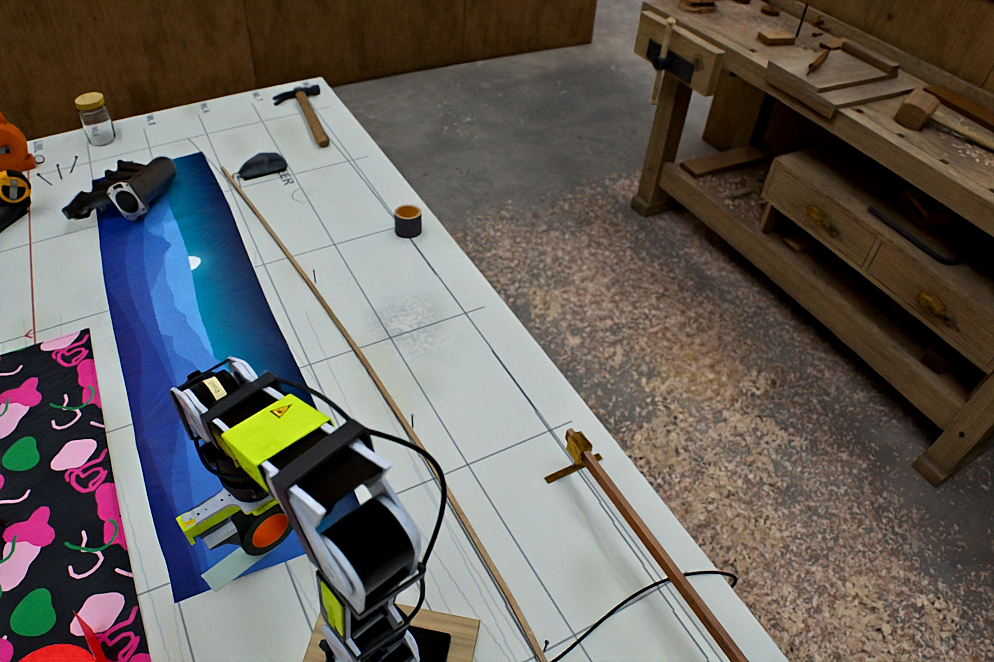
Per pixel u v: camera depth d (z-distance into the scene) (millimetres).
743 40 2225
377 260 1368
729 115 3227
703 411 2162
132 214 1404
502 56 4059
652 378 2255
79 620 770
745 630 862
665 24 2278
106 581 860
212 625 833
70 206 1359
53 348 1151
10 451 993
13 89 2870
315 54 3494
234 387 638
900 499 1945
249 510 739
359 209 1490
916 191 2001
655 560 884
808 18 2587
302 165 1611
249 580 881
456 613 867
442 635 821
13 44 2756
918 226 1959
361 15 3471
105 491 957
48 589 844
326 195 1524
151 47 3060
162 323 1210
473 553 930
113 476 976
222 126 1738
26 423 1033
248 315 1235
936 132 1832
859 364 2347
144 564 885
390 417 1091
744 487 1961
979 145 1794
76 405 1065
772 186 2242
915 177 1735
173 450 1020
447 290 1313
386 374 1155
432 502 985
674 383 2230
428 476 1016
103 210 1412
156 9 2960
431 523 960
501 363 1186
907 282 1887
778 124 2980
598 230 2828
